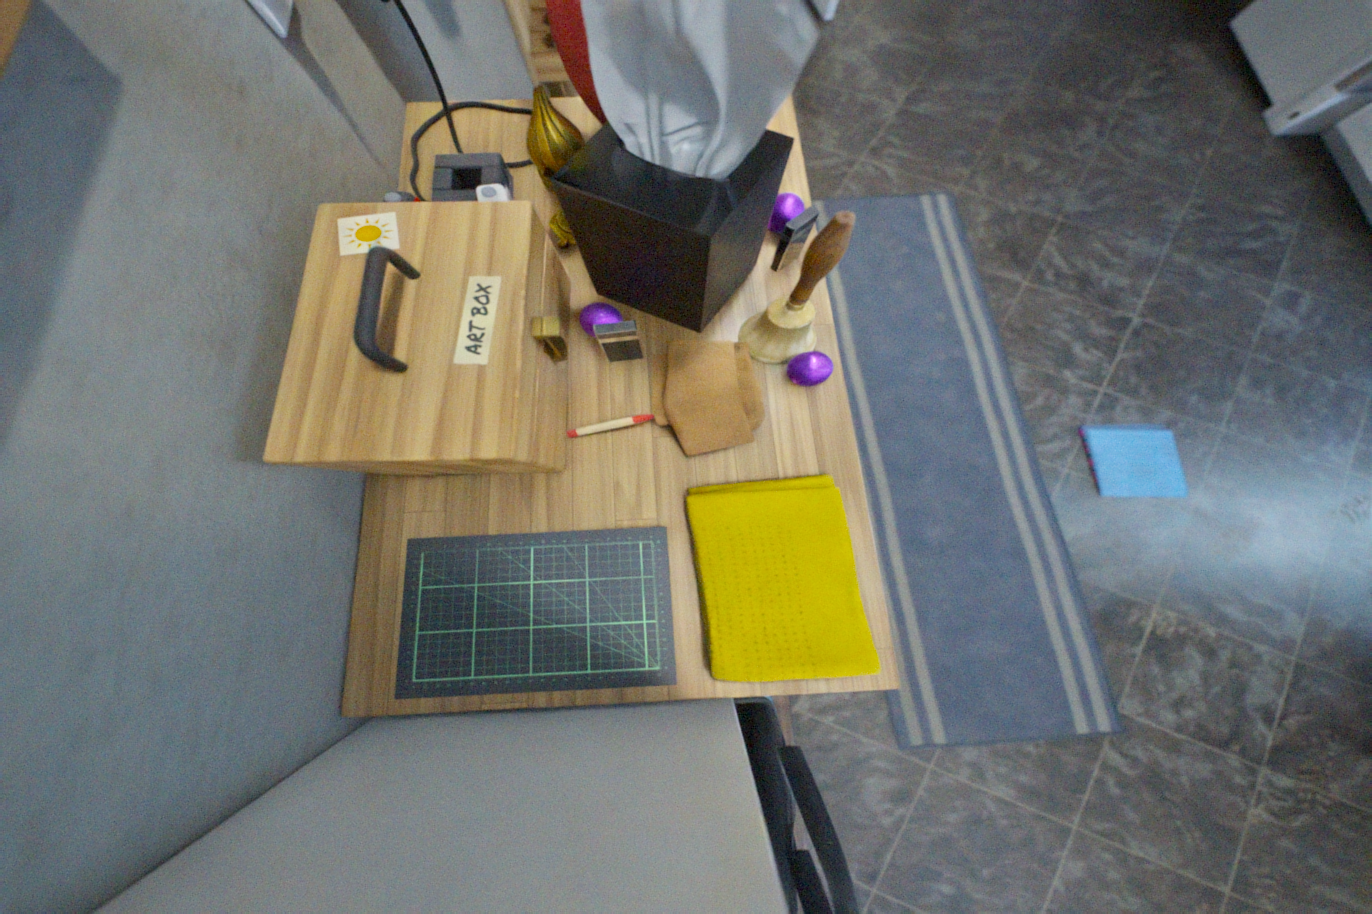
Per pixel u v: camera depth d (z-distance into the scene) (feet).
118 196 0.662
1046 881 3.042
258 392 0.861
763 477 1.130
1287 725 3.294
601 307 1.101
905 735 3.256
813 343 1.200
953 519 3.665
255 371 0.858
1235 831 3.121
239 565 0.798
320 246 0.900
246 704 0.792
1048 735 3.262
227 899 0.580
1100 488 3.716
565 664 1.006
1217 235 4.414
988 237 4.398
